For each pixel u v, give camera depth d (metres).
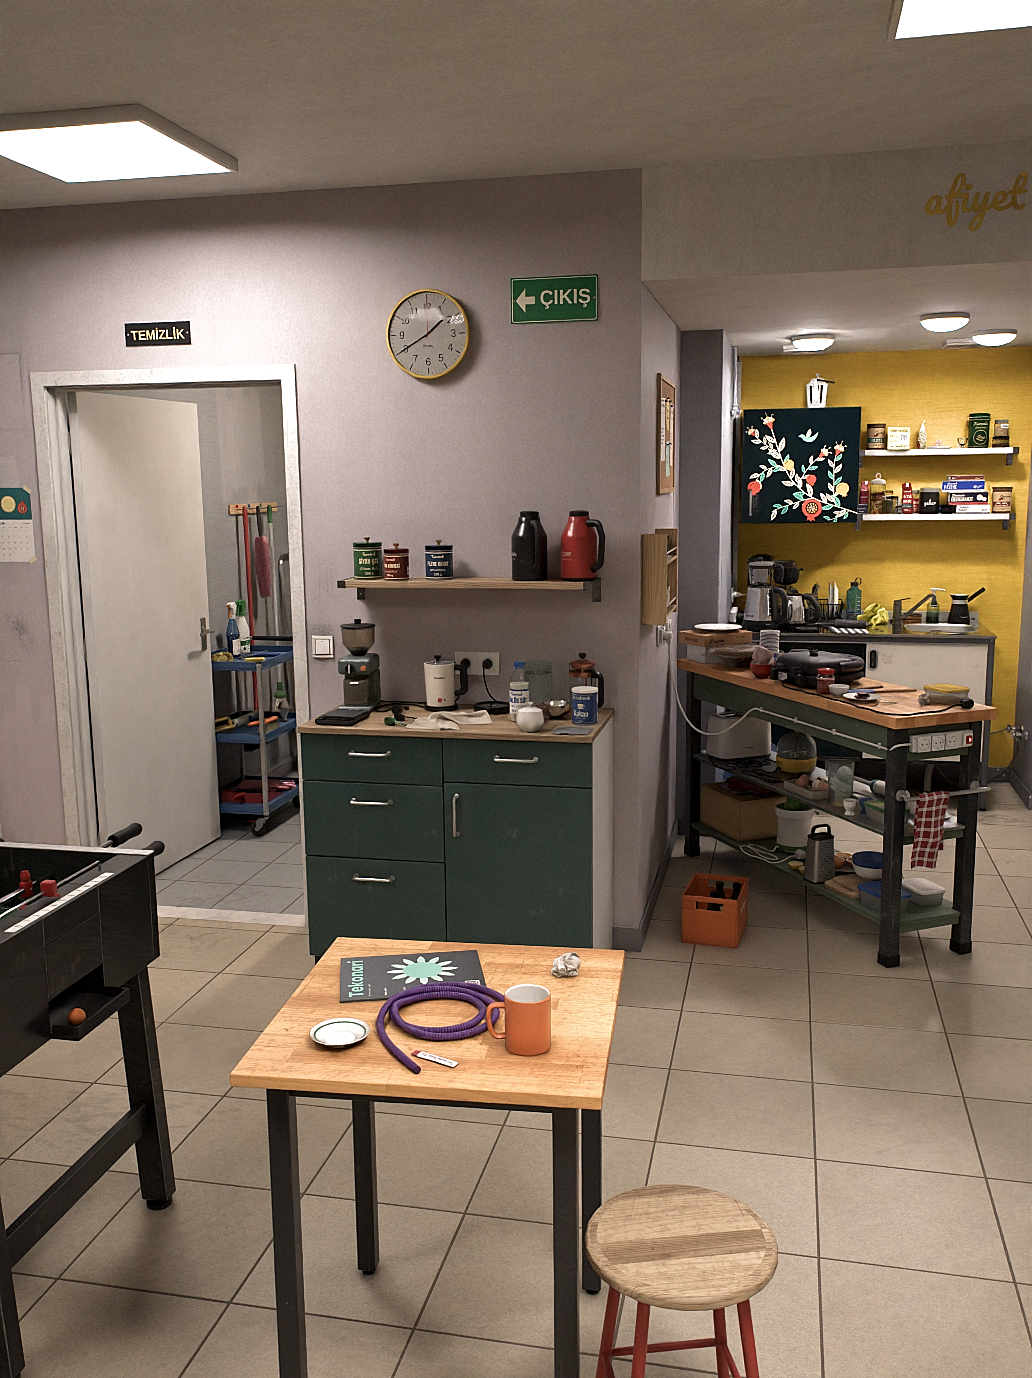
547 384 4.218
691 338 5.535
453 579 4.306
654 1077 3.548
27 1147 3.226
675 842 5.806
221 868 5.506
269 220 4.335
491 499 4.329
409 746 4.035
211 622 6.274
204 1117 3.363
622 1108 3.377
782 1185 3.006
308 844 4.176
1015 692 6.767
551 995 2.336
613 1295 2.155
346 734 4.066
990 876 5.269
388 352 4.321
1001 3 2.570
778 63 3.032
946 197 3.850
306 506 4.484
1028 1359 2.418
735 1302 1.920
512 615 4.383
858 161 3.888
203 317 4.448
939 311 5.002
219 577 6.350
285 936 4.677
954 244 3.868
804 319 5.190
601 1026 2.203
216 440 6.280
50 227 4.518
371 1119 2.629
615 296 4.120
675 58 2.984
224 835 6.016
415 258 4.245
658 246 4.063
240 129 3.539
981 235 3.847
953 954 4.425
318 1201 2.964
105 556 4.961
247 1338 2.499
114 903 2.690
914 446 6.668
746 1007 4.005
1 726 4.921
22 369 4.639
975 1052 3.681
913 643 6.212
